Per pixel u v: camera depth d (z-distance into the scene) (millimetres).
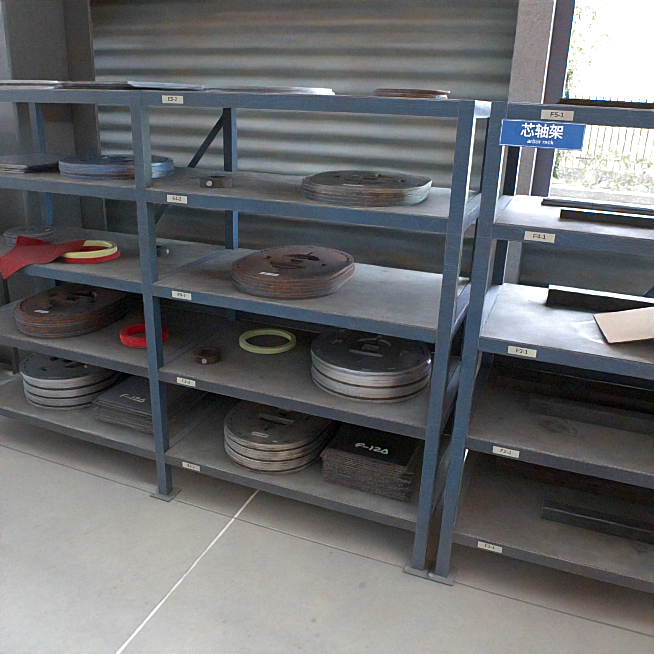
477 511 2041
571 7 2547
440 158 2976
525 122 1488
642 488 2100
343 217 1747
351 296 2011
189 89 2334
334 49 2997
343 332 2306
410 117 2966
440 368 1782
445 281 1695
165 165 2250
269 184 2130
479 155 2927
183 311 2776
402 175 2077
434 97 1751
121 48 3425
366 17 2899
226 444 2291
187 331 2545
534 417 1941
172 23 3264
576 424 1905
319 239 3377
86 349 2332
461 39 2788
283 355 2343
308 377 2167
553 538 1920
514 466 2225
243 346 2388
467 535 1931
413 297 2023
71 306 2512
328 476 2163
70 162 2168
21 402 2640
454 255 1662
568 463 1729
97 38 3492
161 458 2324
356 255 3299
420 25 2815
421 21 2806
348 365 2023
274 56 3143
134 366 2226
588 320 1865
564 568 1839
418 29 2839
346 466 2115
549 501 2020
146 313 2125
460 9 2753
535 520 2003
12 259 2299
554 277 2959
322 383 2066
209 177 2064
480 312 1686
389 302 1965
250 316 2683
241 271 2024
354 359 2071
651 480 1655
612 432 1863
